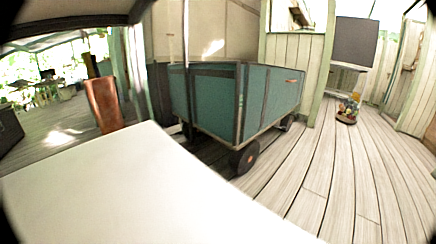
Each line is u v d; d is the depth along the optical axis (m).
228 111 0.404
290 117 0.916
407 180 0.396
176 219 0.207
